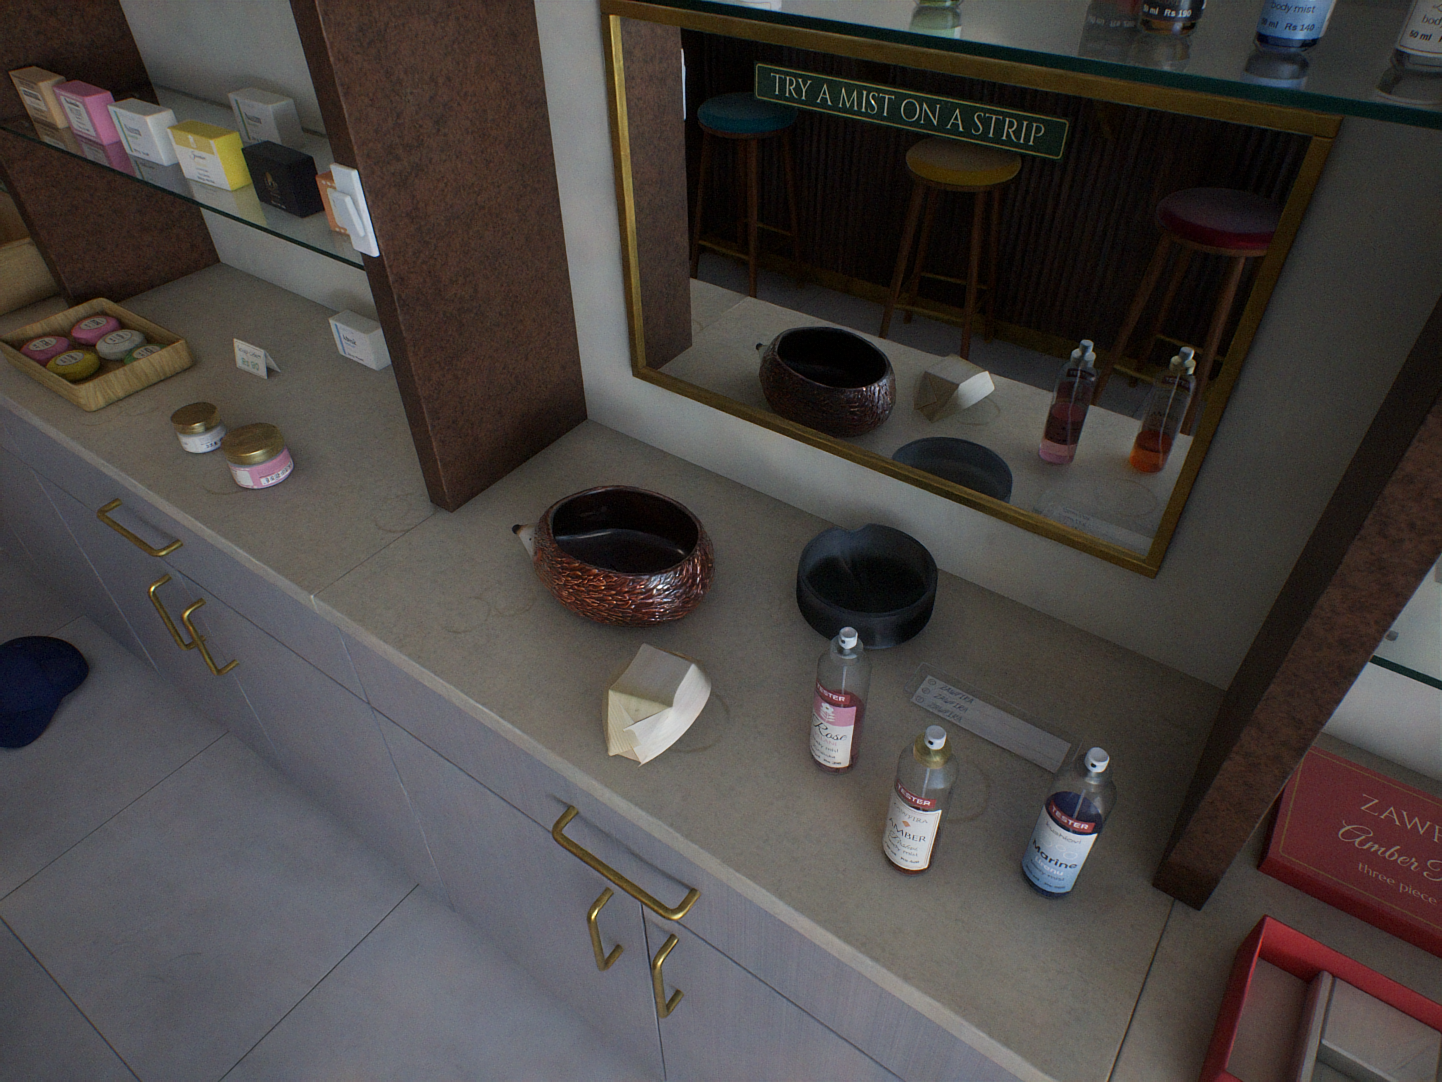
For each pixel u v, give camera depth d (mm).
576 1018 1531
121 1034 1519
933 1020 732
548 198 1096
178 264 1654
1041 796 853
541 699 942
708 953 979
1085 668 966
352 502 1183
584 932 1197
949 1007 714
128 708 2022
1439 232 636
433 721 1088
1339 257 679
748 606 1038
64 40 1397
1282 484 794
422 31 882
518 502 1180
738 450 1172
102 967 1601
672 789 861
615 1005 1301
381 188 909
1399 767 873
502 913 1387
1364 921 761
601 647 994
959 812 841
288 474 1220
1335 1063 667
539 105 1032
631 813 858
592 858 929
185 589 1433
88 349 1469
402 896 1693
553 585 1001
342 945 1626
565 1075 1467
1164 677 957
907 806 730
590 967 1270
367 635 1015
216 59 1370
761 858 809
